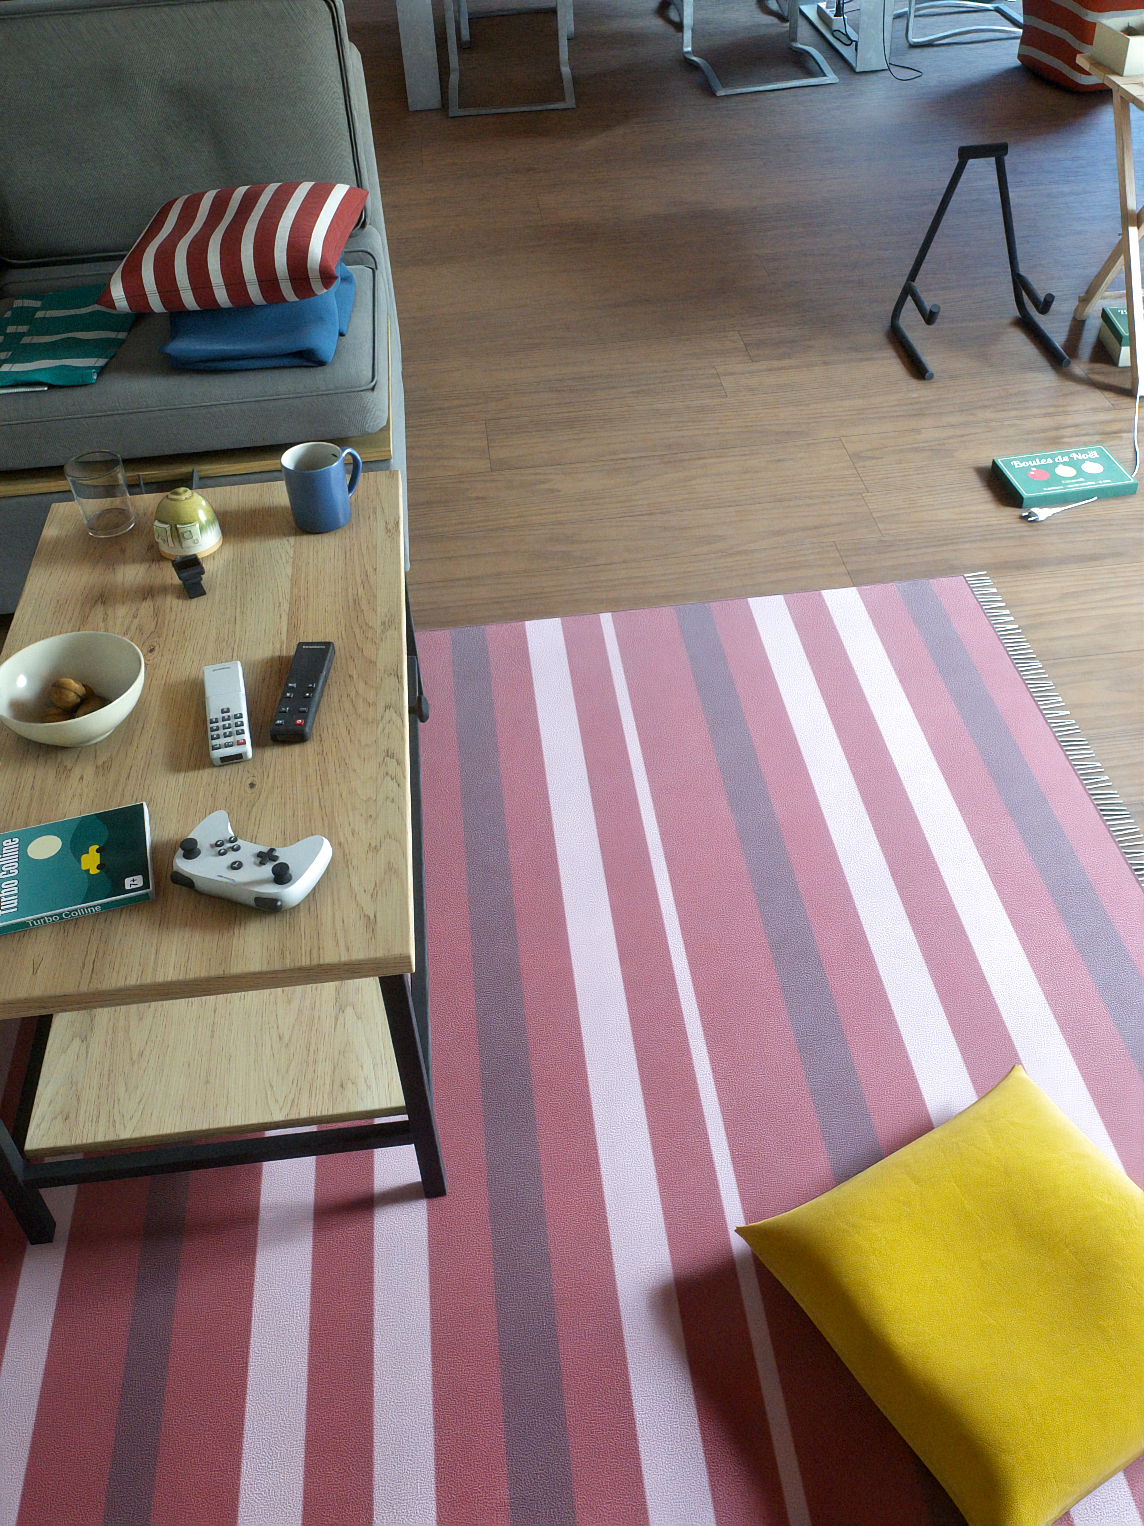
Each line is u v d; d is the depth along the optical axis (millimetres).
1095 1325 1338
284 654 1693
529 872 1986
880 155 4146
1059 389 2995
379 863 1415
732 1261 1525
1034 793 2053
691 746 2173
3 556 2372
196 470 2311
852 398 3014
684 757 2154
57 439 2248
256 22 2425
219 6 2416
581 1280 1518
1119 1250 1388
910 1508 1327
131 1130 1528
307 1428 1413
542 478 2828
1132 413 2900
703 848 2004
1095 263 3478
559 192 4055
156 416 2242
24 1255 1576
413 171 4258
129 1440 1414
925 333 3233
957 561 2526
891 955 1837
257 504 1965
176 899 1392
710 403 3031
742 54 5011
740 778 2111
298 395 2254
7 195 2544
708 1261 1526
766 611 2431
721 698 2258
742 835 2019
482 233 3847
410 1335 1481
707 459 2850
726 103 4596
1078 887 1909
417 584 2563
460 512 2745
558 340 3309
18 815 1499
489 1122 1676
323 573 1823
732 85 4740
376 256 2678
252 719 1602
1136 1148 1603
